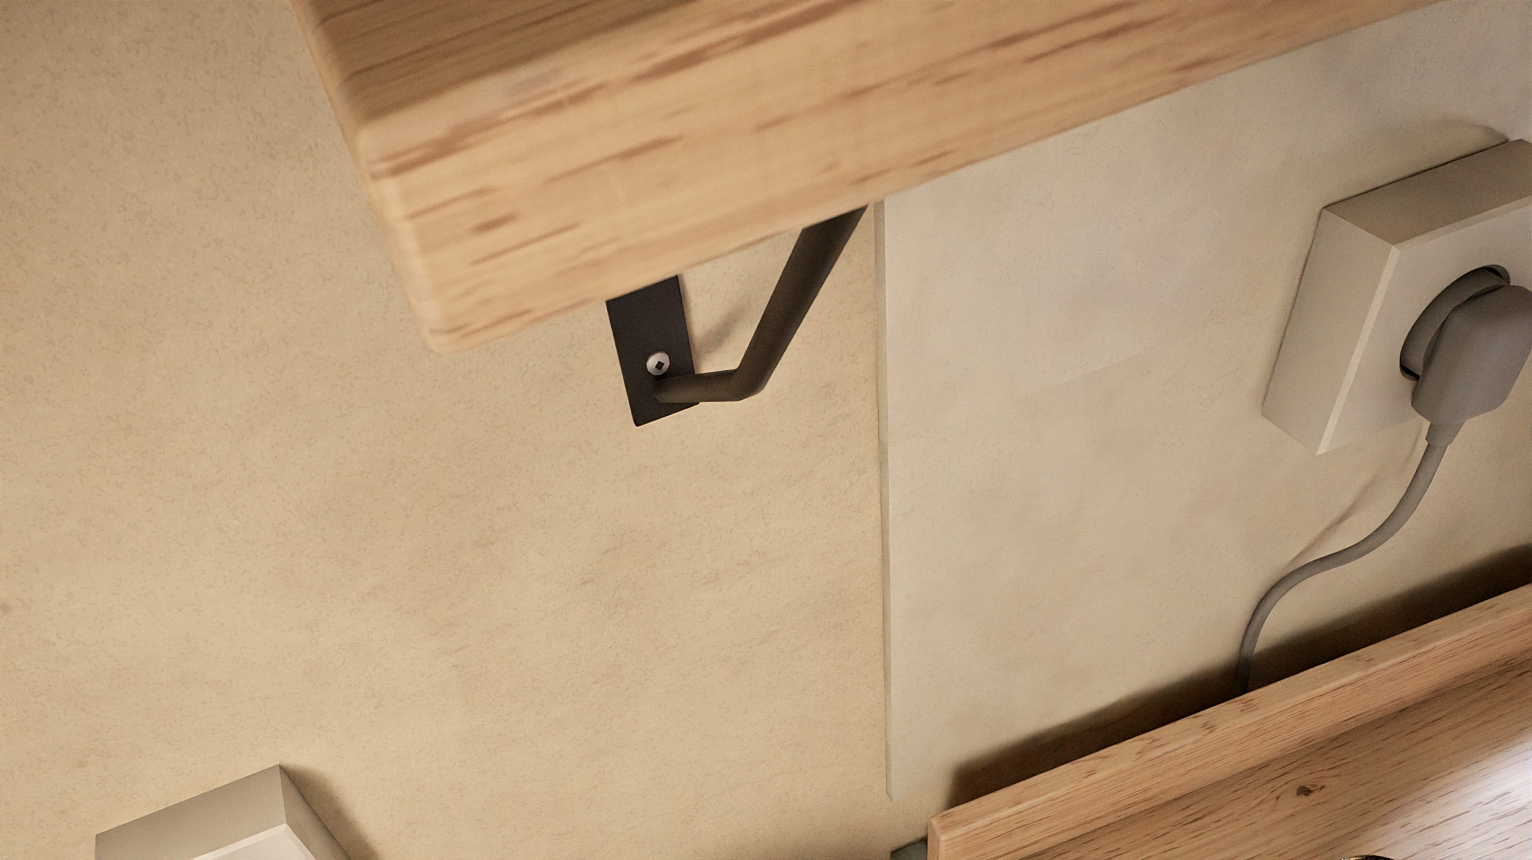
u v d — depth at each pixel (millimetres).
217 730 403
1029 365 375
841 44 91
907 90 96
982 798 511
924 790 580
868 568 440
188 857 405
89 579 340
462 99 87
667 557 404
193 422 312
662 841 543
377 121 87
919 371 363
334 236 285
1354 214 352
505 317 101
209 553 346
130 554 338
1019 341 366
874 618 464
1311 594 533
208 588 356
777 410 369
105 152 256
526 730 453
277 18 246
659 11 87
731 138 95
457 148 89
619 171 94
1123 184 332
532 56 87
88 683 370
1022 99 99
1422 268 346
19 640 349
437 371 322
